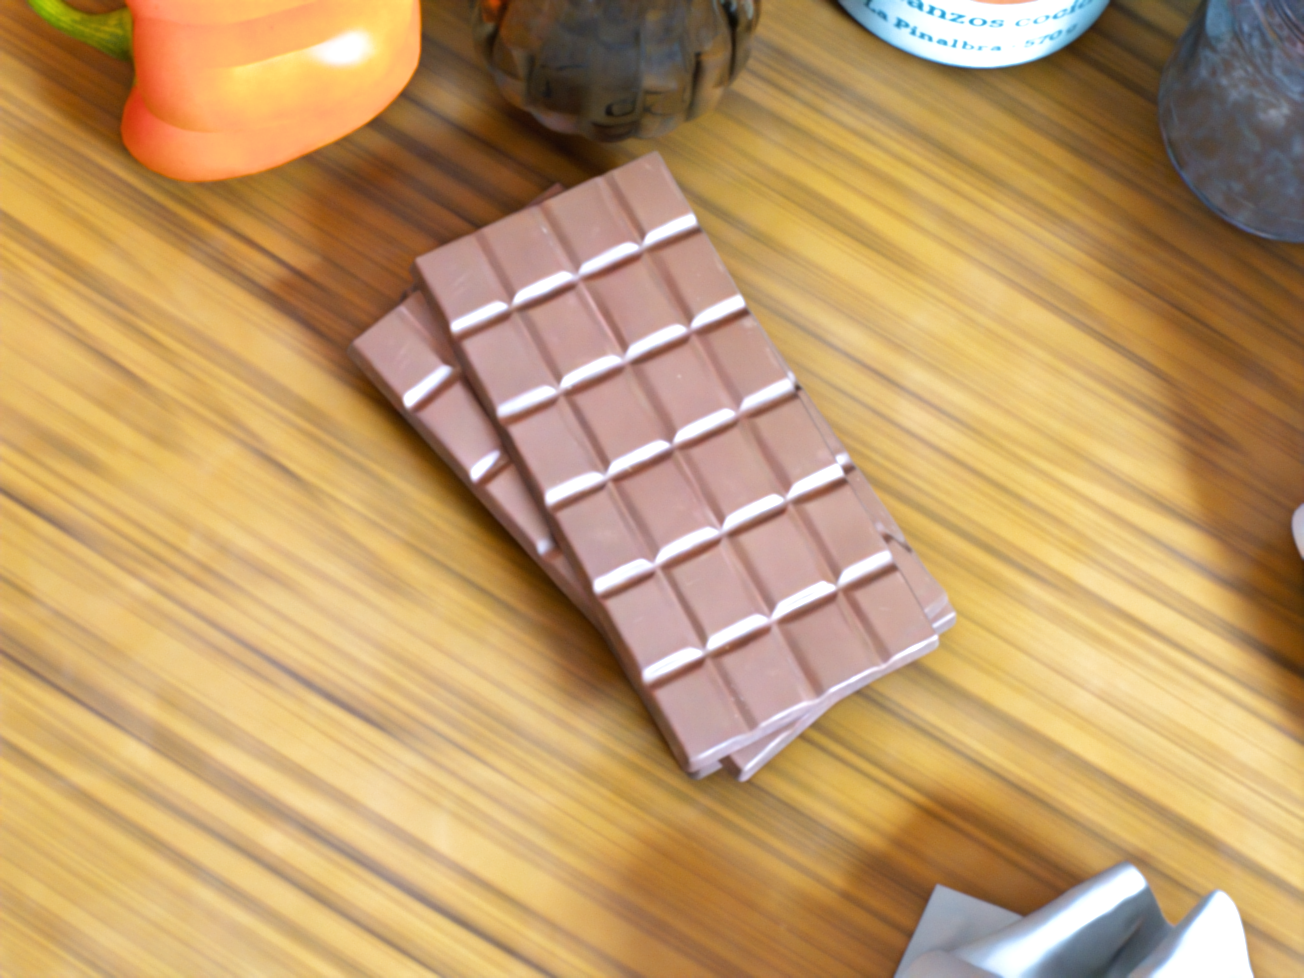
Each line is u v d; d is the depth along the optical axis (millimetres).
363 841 763
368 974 751
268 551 787
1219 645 805
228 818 761
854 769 783
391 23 779
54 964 743
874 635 767
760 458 781
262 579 784
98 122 824
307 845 761
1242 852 786
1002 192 846
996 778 786
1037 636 801
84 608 776
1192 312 839
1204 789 791
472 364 781
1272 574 814
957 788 784
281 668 776
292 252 817
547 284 791
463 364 785
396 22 780
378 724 774
